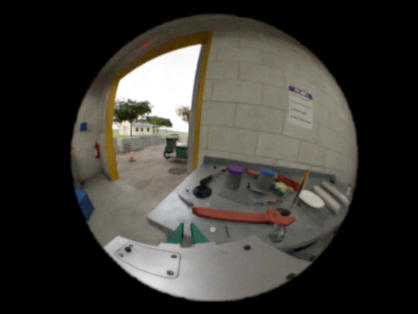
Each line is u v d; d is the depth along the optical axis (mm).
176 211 249
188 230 193
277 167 657
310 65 320
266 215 240
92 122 981
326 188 358
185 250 52
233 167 413
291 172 638
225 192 379
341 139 417
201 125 722
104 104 966
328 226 113
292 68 427
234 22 308
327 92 355
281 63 443
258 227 211
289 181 441
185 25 389
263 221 222
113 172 1415
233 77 579
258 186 420
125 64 684
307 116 517
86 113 652
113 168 1415
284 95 530
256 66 512
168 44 571
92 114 898
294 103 523
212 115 686
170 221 209
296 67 407
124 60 658
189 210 262
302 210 249
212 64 575
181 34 475
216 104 659
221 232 198
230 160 722
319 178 567
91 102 695
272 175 376
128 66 708
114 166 1442
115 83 907
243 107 626
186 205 281
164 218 214
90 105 702
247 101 609
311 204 258
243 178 531
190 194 341
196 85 863
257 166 689
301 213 235
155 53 681
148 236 692
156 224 194
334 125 428
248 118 639
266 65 488
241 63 530
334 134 451
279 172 662
